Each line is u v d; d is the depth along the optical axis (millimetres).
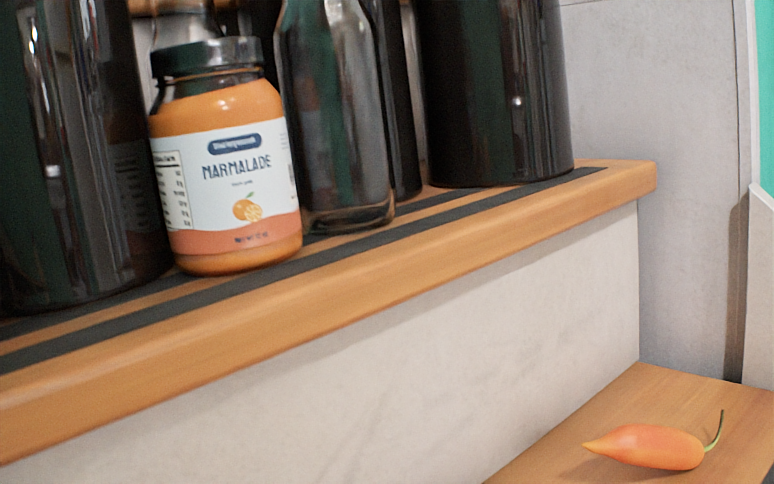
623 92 570
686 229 558
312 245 381
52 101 286
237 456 309
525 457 472
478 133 483
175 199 326
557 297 487
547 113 485
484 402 439
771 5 514
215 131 313
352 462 361
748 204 509
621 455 384
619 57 563
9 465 235
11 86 276
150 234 337
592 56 583
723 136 512
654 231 582
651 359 615
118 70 315
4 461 215
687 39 513
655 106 551
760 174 515
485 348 433
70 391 230
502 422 456
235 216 324
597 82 586
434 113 503
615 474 434
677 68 527
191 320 274
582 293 513
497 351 443
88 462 258
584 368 528
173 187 324
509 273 443
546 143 488
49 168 289
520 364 463
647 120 560
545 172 491
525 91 474
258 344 286
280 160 338
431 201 464
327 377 343
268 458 322
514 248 407
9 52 273
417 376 391
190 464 292
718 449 440
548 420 498
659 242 580
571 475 442
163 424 281
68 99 291
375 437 372
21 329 283
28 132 282
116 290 315
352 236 391
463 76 477
